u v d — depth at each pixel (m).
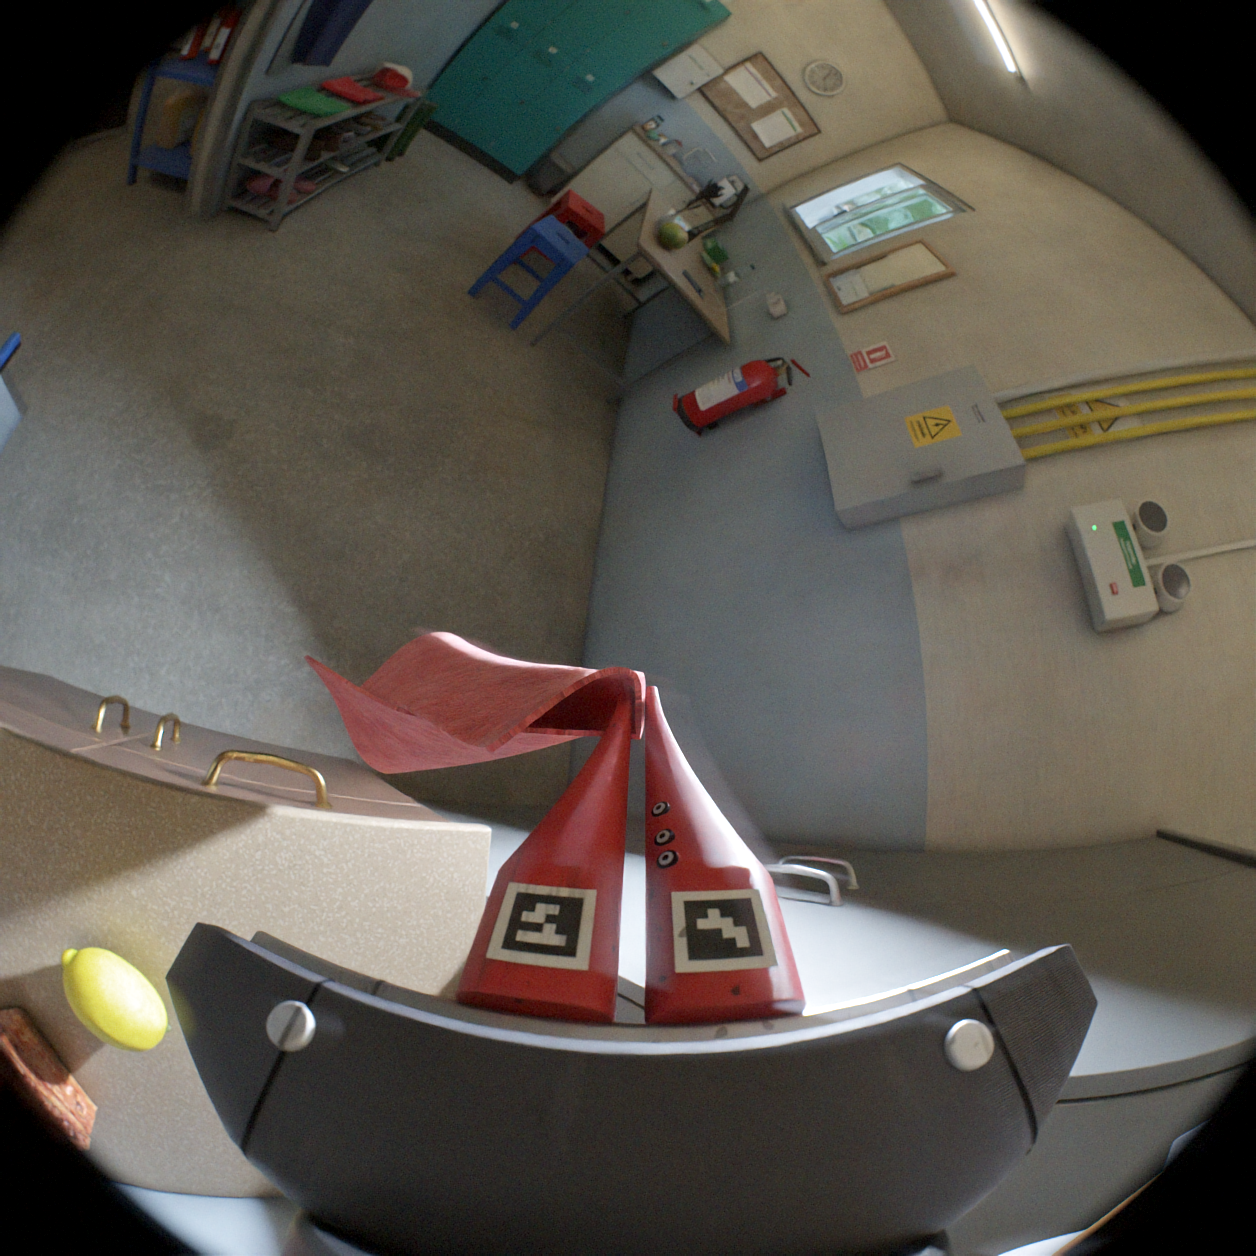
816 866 0.635
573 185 1.667
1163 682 0.383
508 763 1.330
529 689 0.129
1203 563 0.318
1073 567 0.578
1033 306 0.640
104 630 0.475
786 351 1.327
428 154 1.163
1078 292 0.510
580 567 1.708
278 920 0.215
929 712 0.762
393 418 1.144
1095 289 0.459
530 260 1.699
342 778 0.562
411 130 0.859
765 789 0.984
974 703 0.695
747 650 1.141
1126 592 0.435
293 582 0.893
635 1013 0.238
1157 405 0.368
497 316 1.507
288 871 0.235
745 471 1.321
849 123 1.093
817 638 1.004
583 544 1.739
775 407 1.299
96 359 0.342
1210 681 0.288
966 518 0.785
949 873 0.484
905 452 0.834
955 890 0.401
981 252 0.760
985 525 0.748
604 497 1.864
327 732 0.918
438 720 0.126
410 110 0.705
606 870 0.056
